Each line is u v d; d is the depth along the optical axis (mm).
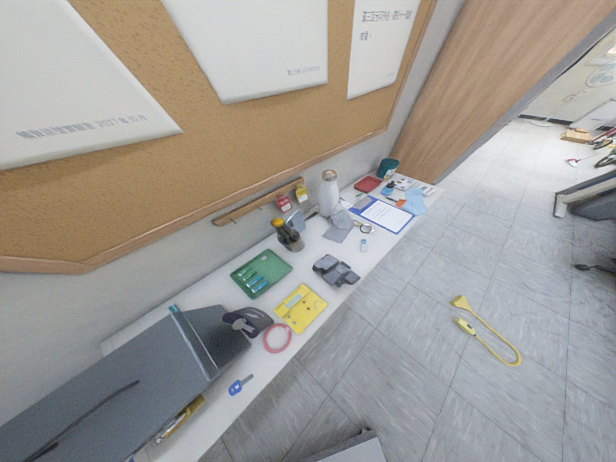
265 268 459
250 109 215
